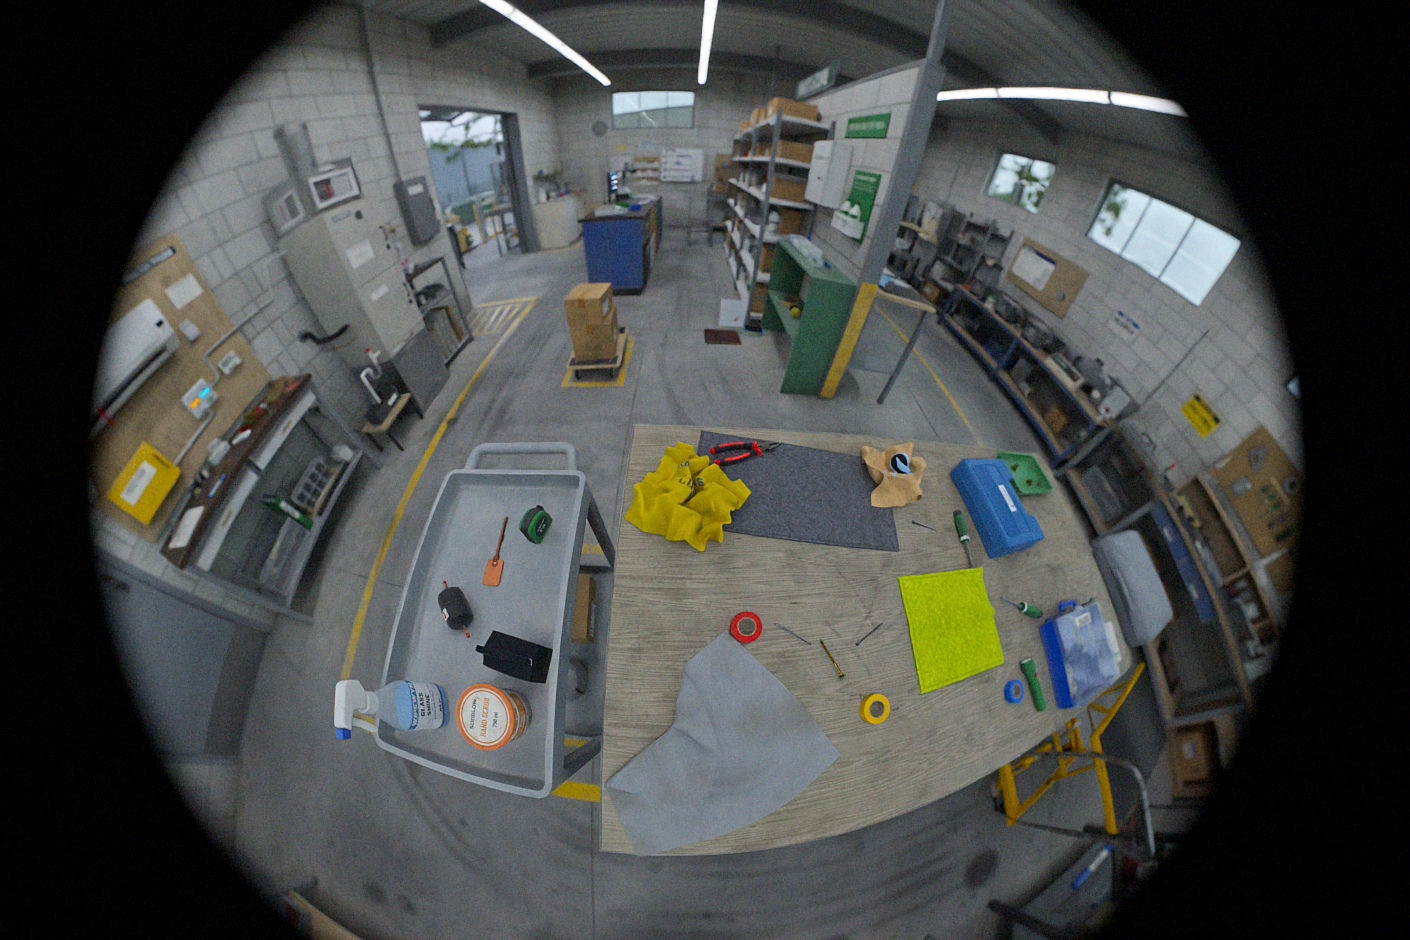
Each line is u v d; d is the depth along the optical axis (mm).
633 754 440
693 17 1410
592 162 4448
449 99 1424
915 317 3713
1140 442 1111
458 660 507
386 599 1188
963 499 809
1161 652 744
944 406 2437
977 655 533
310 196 605
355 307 1197
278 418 835
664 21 1490
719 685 526
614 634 574
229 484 560
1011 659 518
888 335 3155
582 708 965
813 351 1982
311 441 1314
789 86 3199
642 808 377
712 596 633
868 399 2350
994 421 2422
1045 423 2277
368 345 1434
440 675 479
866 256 1424
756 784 405
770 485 802
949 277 3739
